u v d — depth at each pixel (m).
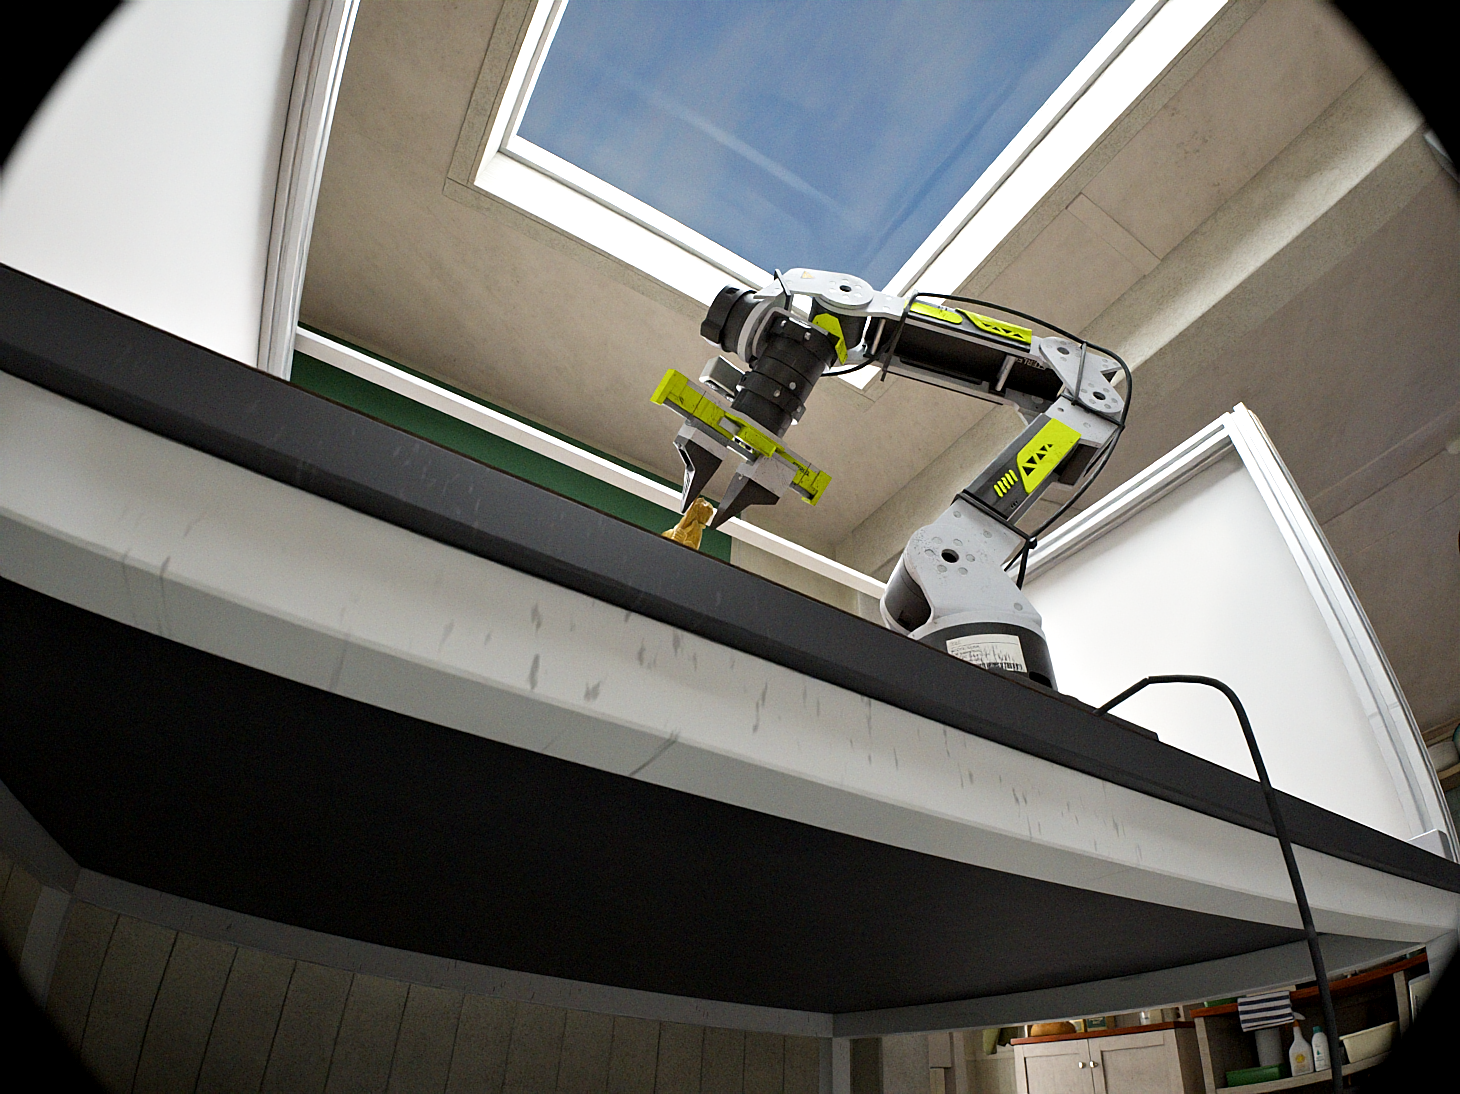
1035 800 0.308
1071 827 0.312
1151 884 0.349
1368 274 1.286
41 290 0.181
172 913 0.877
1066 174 1.363
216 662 0.306
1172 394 1.543
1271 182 1.274
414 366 1.841
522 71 1.376
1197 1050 3.009
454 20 1.209
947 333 0.648
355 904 0.750
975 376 0.693
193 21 0.478
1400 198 1.094
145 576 0.176
